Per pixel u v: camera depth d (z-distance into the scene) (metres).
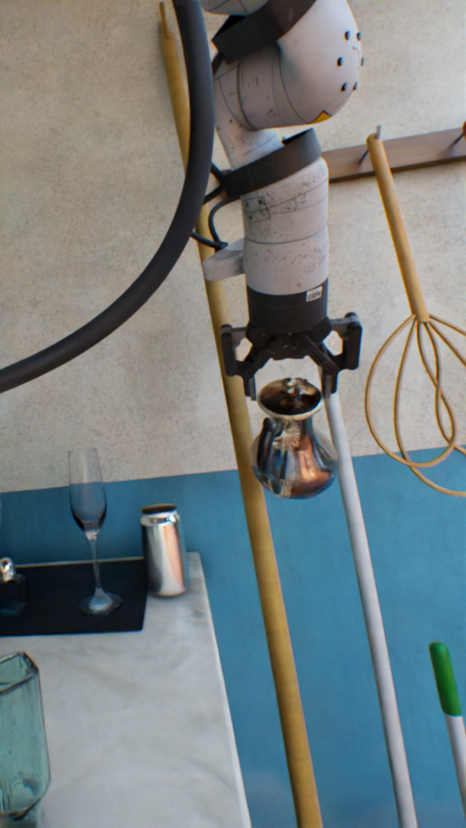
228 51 0.274
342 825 0.682
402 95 0.793
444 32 0.793
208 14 0.874
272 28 0.236
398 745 0.584
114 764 0.320
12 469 0.837
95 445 0.816
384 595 0.710
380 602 0.710
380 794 0.679
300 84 0.258
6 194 0.903
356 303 0.767
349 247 0.780
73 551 0.801
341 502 0.737
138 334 0.825
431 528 0.710
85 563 0.756
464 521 0.703
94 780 0.307
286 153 0.303
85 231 0.865
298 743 0.525
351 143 0.799
